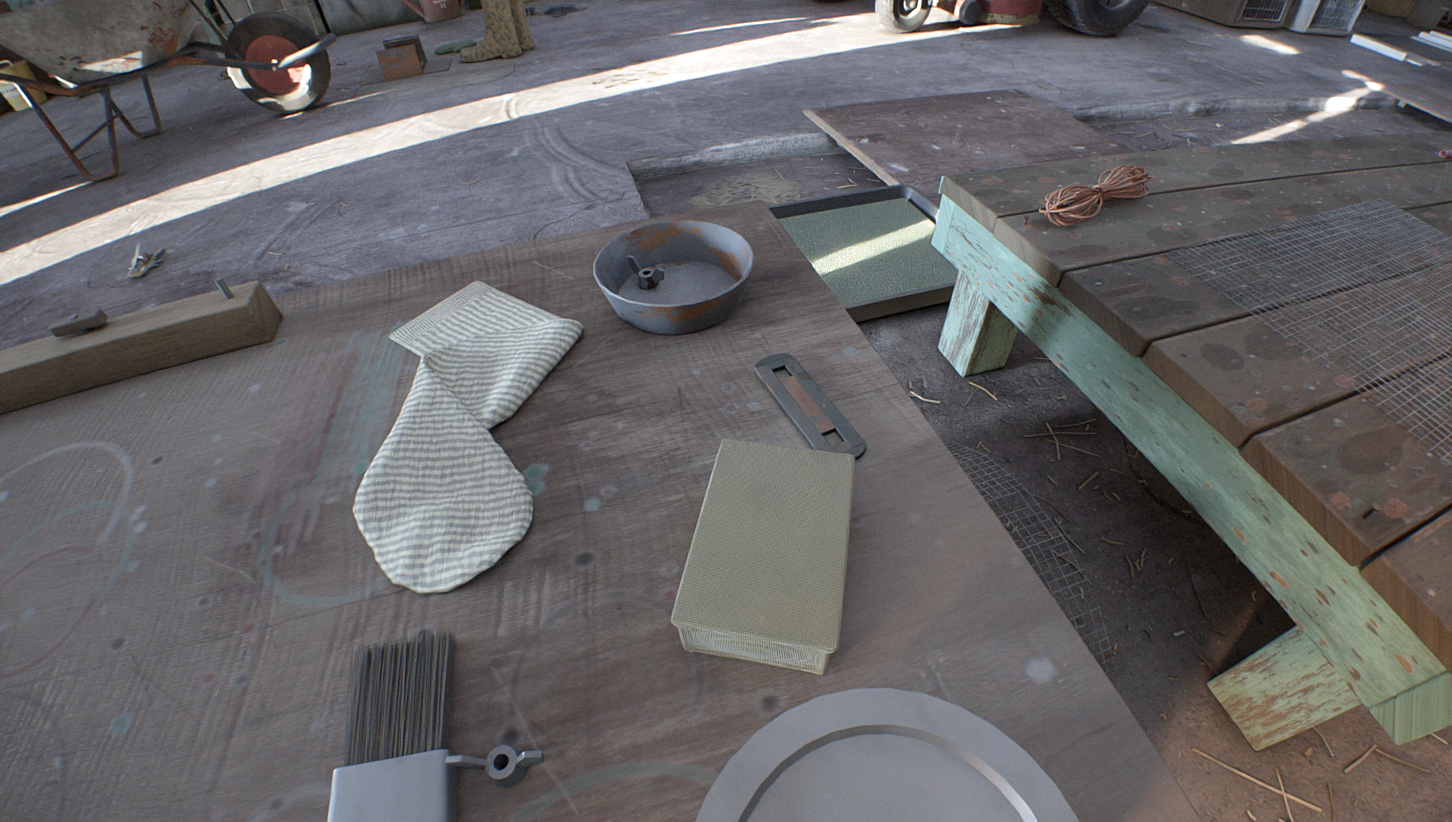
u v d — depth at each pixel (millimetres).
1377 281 667
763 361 401
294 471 347
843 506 284
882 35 2664
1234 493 519
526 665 265
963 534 309
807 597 252
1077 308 663
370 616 281
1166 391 571
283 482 341
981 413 944
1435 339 578
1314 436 481
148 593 287
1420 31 4160
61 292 1323
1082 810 218
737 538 273
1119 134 1975
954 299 965
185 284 1300
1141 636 680
